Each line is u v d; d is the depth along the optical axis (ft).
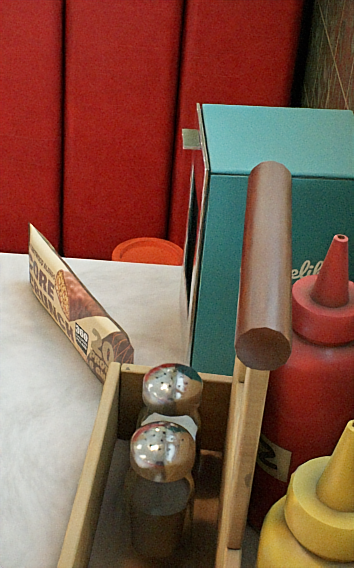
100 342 2.257
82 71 3.960
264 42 3.881
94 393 2.309
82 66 3.950
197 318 2.221
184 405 1.871
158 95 3.999
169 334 2.523
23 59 3.945
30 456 2.122
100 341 2.256
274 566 1.315
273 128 2.188
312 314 1.645
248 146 2.102
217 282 2.165
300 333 1.677
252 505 1.924
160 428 1.759
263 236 1.353
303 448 1.769
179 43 3.941
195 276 2.154
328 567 1.286
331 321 1.637
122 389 2.060
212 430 2.098
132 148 4.114
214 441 2.116
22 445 2.149
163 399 1.863
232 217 2.069
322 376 1.671
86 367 2.388
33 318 2.542
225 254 2.123
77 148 4.122
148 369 2.037
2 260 2.763
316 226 2.089
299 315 1.665
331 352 1.674
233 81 3.961
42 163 4.160
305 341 1.688
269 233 1.357
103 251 4.356
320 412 1.717
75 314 2.339
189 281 2.562
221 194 2.036
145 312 2.597
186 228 2.430
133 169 4.160
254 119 2.222
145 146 4.108
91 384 2.336
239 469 1.310
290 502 1.294
